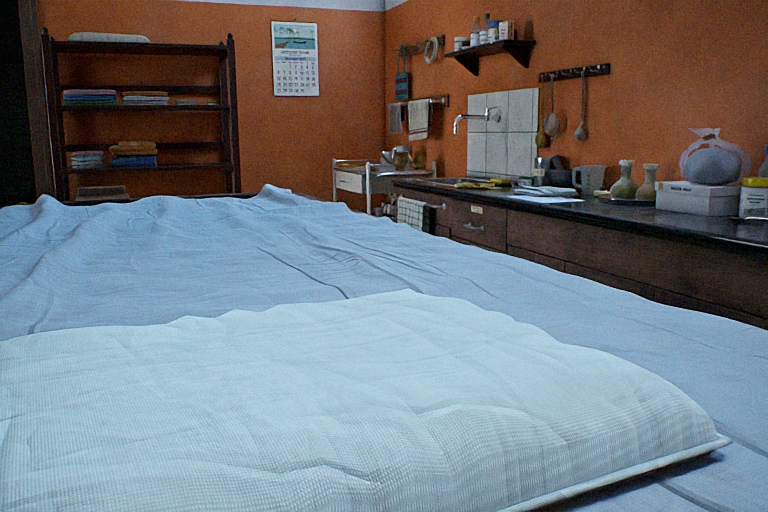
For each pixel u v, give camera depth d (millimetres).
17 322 575
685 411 322
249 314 445
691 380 437
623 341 523
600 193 2338
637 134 2317
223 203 1584
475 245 2622
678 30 2105
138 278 782
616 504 292
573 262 2048
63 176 3666
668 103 2171
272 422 265
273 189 1811
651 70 2229
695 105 2068
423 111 3717
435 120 3813
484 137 3295
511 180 2863
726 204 1814
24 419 272
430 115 3692
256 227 1189
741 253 1453
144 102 3657
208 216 1437
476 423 277
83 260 892
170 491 220
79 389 302
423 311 440
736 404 397
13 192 6770
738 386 426
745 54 1882
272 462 244
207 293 697
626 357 482
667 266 1683
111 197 1826
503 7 3051
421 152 3725
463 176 3489
